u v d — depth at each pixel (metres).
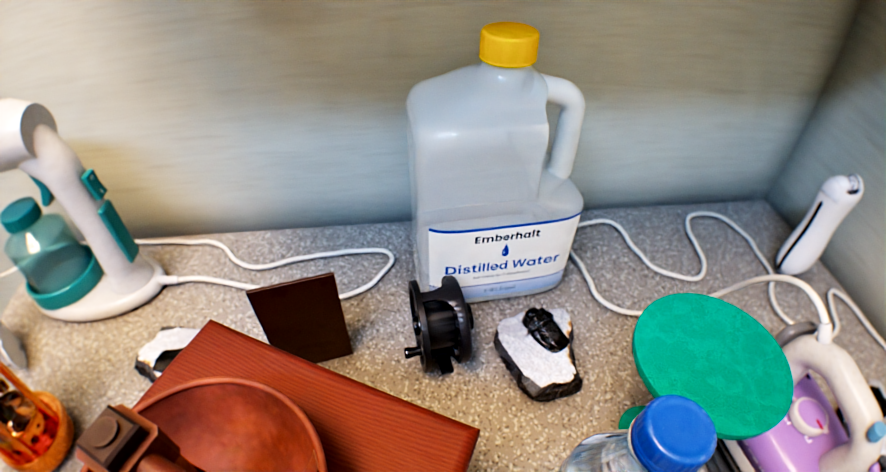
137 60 0.412
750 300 0.482
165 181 0.515
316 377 0.258
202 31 0.403
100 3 0.368
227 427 0.216
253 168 0.518
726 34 0.458
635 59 0.472
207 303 0.475
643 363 0.251
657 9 0.435
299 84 0.454
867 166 0.463
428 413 0.243
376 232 0.563
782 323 0.457
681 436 0.161
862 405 0.250
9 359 0.370
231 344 0.273
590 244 0.550
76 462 0.338
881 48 0.412
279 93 0.458
